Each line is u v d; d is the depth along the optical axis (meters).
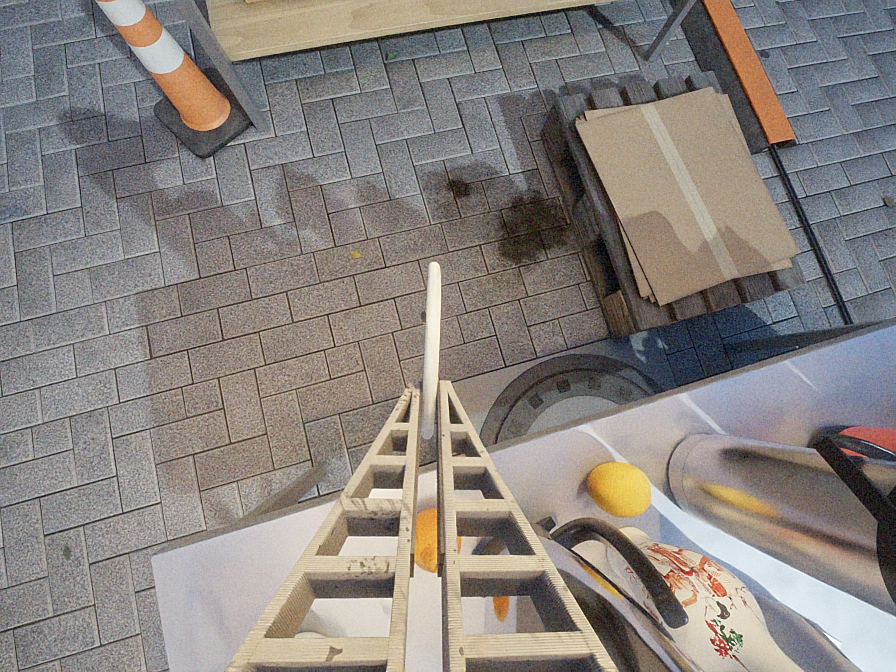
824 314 1.085
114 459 0.878
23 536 0.830
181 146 1.021
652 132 0.949
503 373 0.981
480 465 0.087
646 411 0.460
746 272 0.900
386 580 0.065
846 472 0.257
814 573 0.282
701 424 0.462
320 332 0.963
